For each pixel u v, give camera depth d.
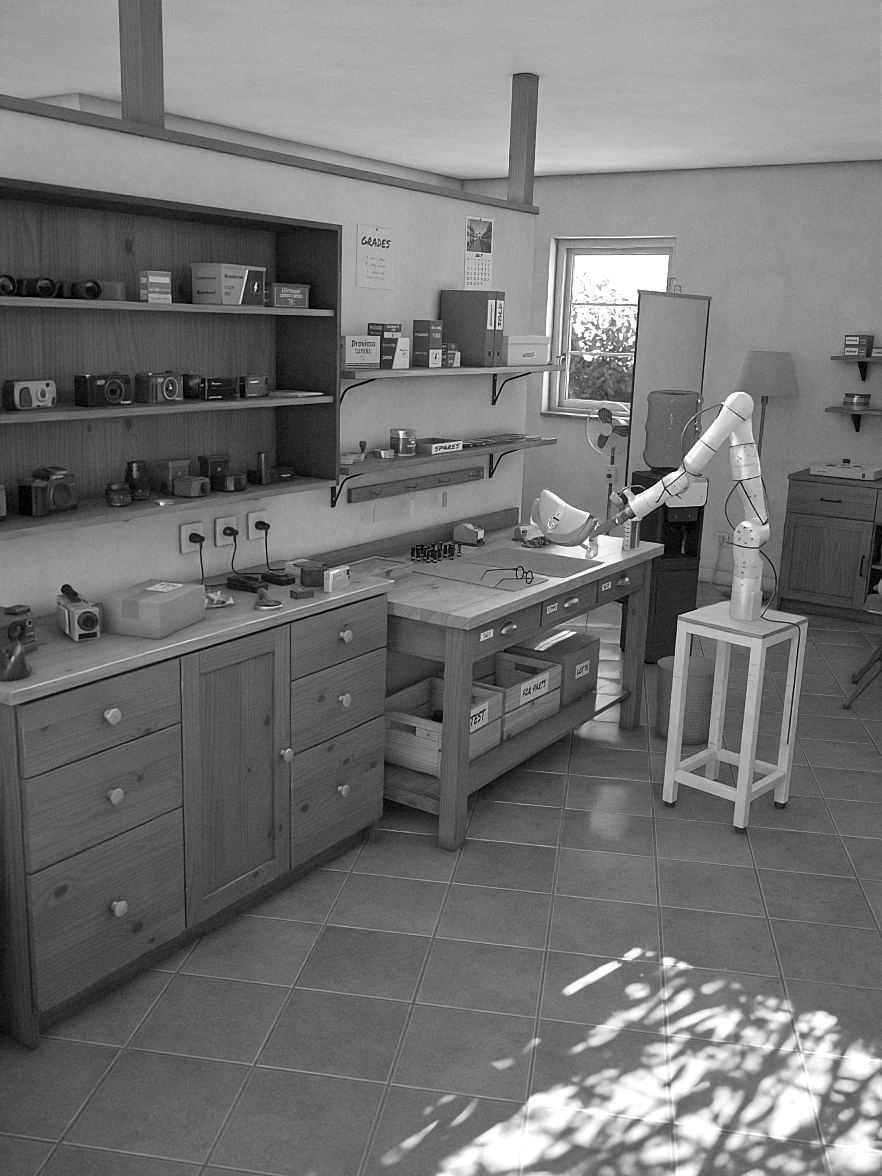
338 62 4.372
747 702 3.620
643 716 4.800
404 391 4.044
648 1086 2.463
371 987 2.793
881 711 4.964
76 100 5.194
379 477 3.997
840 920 3.186
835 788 4.108
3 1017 2.560
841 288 6.605
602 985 2.834
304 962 2.892
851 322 6.608
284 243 3.338
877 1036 2.666
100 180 2.813
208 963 2.873
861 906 3.268
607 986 2.830
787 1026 2.692
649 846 3.600
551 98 4.934
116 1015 2.650
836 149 6.057
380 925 3.079
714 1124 2.353
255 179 3.261
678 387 6.154
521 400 4.765
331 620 3.155
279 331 3.408
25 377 2.706
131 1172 2.170
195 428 3.198
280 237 3.342
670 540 5.537
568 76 4.486
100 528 2.983
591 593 4.084
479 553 4.206
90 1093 2.384
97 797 2.530
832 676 5.446
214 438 3.267
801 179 6.623
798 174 6.628
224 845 2.933
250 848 3.025
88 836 2.526
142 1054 2.514
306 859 3.232
